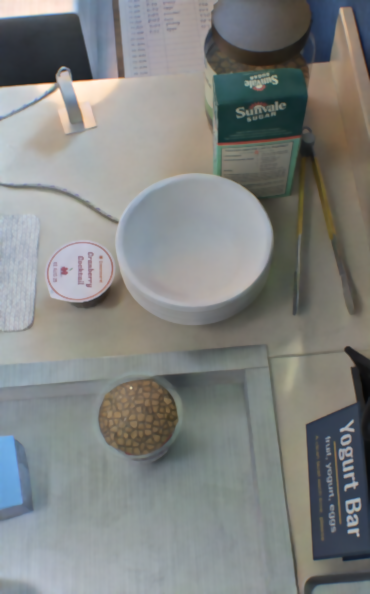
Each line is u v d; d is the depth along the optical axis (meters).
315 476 0.663
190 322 0.700
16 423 0.759
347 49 0.813
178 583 0.682
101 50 1.134
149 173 0.845
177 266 0.742
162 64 1.110
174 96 0.898
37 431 0.754
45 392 0.752
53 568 0.692
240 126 0.699
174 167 0.848
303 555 0.647
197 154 0.856
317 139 0.860
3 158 0.863
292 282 0.774
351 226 0.803
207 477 0.726
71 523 0.710
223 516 0.708
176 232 0.761
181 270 0.740
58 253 0.751
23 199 0.835
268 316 0.756
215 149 0.743
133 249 0.721
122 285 0.779
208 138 0.866
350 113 0.822
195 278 0.735
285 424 0.703
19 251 0.798
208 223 0.763
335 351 0.737
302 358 0.733
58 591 0.682
